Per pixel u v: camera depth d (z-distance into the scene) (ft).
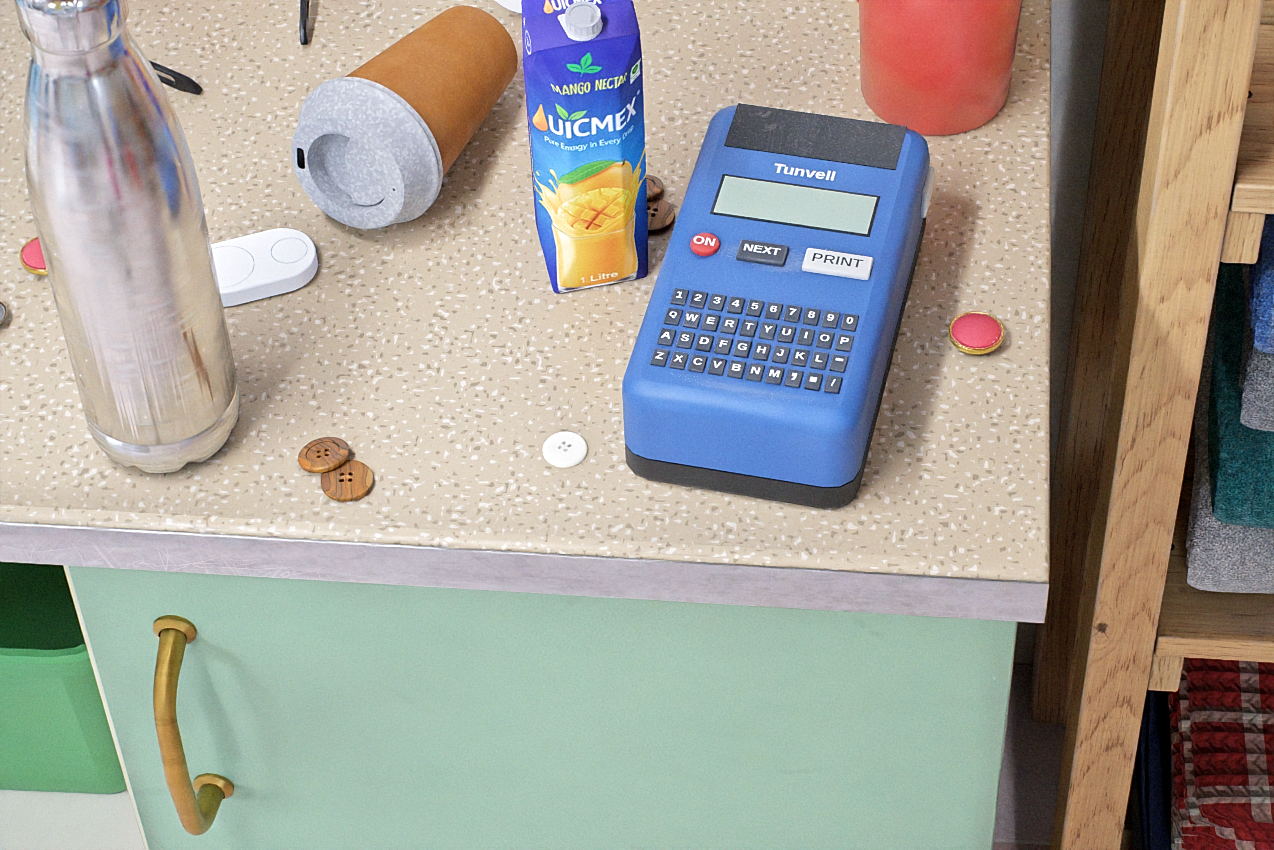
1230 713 5.861
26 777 5.349
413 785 4.612
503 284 4.350
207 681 4.456
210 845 4.809
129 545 4.077
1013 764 7.288
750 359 3.964
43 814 5.381
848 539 3.985
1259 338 4.880
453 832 4.703
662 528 4.010
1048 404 4.149
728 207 4.172
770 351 3.973
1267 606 5.455
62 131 3.619
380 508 4.052
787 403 3.906
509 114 4.615
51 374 4.253
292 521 4.041
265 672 4.422
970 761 4.407
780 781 4.499
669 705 4.378
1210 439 5.342
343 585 4.237
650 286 4.337
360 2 4.821
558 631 4.267
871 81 4.533
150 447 4.027
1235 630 5.418
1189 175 4.530
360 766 4.587
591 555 3.994
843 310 4.023
